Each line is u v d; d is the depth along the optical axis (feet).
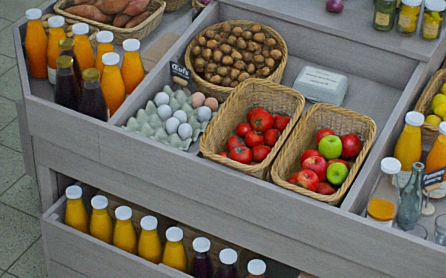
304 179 7.458
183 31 10.037
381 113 8.659
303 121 7.941
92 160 8.537
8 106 13.083
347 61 9.056
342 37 8.920
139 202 8.536
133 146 8.052
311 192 7.394
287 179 7.737
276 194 7.475
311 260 7.779
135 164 8.182
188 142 8.041
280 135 8.165
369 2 9.364
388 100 8.798
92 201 8.861
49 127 8.525
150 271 8.524
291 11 9.120
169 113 8.338
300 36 9.177
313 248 7.680
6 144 12.321
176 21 10.222
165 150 7.864
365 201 7.864
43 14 9.934
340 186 7.877
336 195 7.344
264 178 7.830
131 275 8.727
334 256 7.605
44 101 8.407
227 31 9.077
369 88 8.942
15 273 10.287
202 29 9.271
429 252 6.977
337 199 7.412
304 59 9.319
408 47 8.618
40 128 8.607
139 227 9.304
